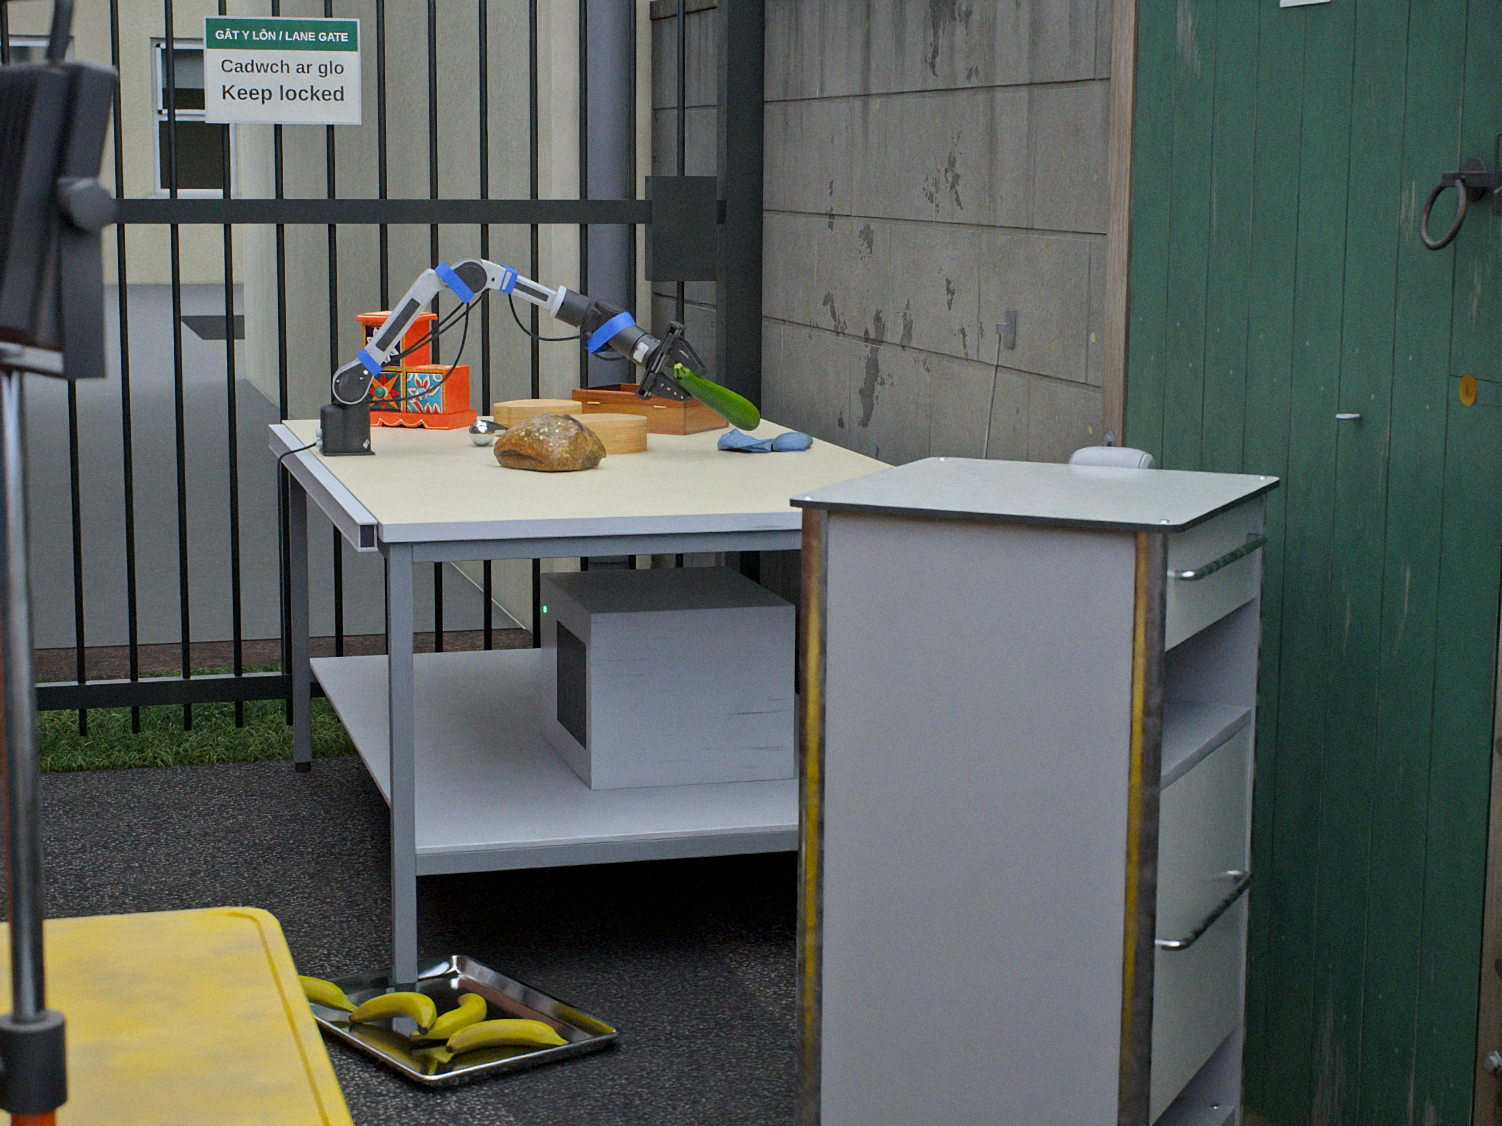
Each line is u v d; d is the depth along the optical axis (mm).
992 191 4203
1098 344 3818
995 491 2843
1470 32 2695
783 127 5306
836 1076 2857
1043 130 3990
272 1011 2195
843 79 4919
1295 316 3081
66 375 1225
